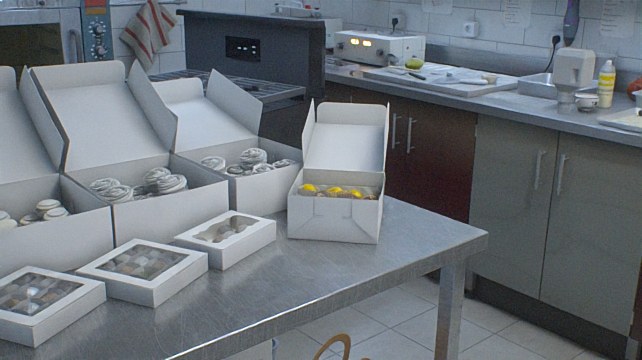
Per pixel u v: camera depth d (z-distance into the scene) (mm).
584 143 2553
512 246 2878
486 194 2926
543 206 2732
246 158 1758
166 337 1095
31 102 1562
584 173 2575
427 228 1543
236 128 1875
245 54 2932
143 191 1608
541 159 2698
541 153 2656
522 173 2775
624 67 3073
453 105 2929
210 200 1476
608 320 2617
